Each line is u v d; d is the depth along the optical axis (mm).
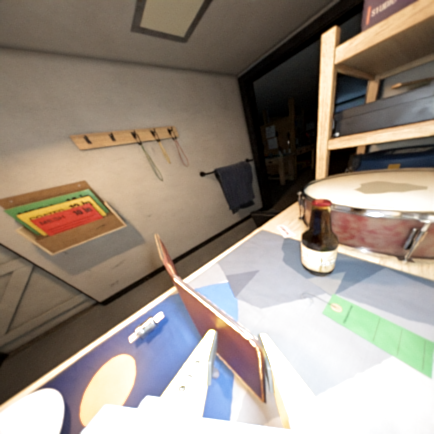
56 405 206
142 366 237
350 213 312
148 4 622
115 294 1234
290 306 272
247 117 1561
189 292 107
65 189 892
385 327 215
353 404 163
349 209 308
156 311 323
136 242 1235
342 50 456
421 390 162
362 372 182
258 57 1185
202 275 392
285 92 2263
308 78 1908
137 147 1065
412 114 463
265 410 172
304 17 889
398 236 285
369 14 414
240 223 2008
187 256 1593
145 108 1034
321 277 312
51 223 816
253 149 1744
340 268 321
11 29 596
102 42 744
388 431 145
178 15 698
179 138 1228
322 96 545
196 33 822
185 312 306
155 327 278
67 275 1010
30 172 797
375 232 304
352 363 191
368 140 532
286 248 417
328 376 185
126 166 1054
